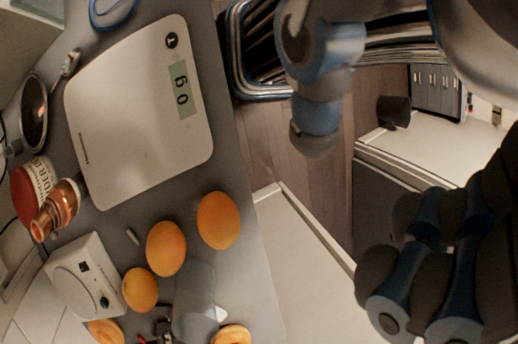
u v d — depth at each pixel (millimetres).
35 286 125
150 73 192
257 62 696
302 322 510
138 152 209
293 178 1354
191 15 205
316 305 544
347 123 1411
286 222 952
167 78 201
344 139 1438
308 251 753
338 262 699
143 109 199
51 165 159
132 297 203
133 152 206
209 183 271
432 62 222
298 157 1325
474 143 771
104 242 228
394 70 1493
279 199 1142
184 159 233
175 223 267
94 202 196
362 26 50
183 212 268
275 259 772
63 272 158
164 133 216
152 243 208
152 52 186
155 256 203
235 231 237
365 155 1368
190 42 201
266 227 964
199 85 219
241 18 758
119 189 208
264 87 902
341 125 1394
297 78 61
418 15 158
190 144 232
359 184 1494
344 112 1375
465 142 842
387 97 1375
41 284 145
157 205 251
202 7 207
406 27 175
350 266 618
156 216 254
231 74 909
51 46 122
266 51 647
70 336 173
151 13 184
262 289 363
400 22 186
